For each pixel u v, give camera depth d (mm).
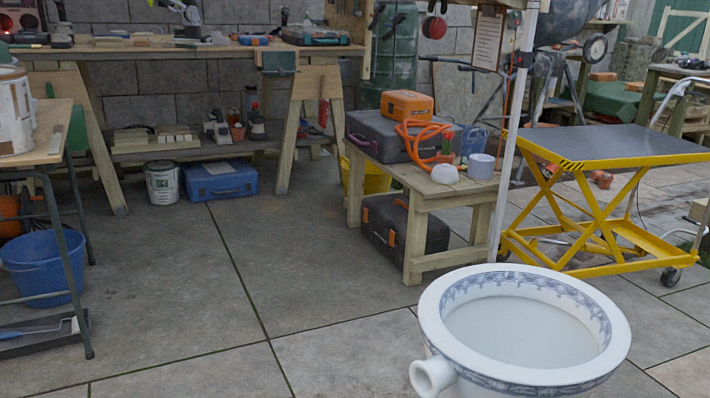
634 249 2474
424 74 4271
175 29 3040
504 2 1810
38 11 2598
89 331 1796
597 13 4668
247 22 3539
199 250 2433
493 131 4539
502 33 1963
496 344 1283
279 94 3821
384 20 3493
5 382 1604
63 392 1577
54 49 2320
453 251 2233
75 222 2649
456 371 972
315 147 3699
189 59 3476
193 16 2851
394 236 2302
